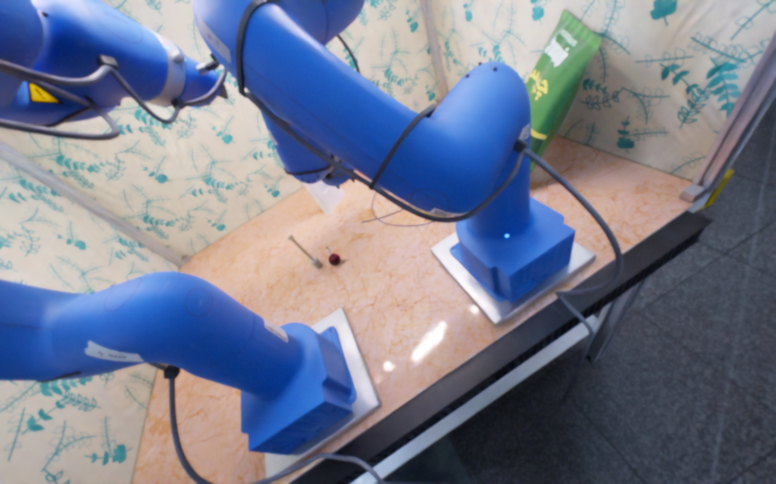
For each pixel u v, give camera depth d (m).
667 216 0.398
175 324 0.229
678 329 0.929
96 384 0.473
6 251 0.467
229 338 0.270
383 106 0.185
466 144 0.196
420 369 0.389
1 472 0.335
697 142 0.382
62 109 0.263
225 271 0.726
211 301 0.258
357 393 0.385
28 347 0.229
